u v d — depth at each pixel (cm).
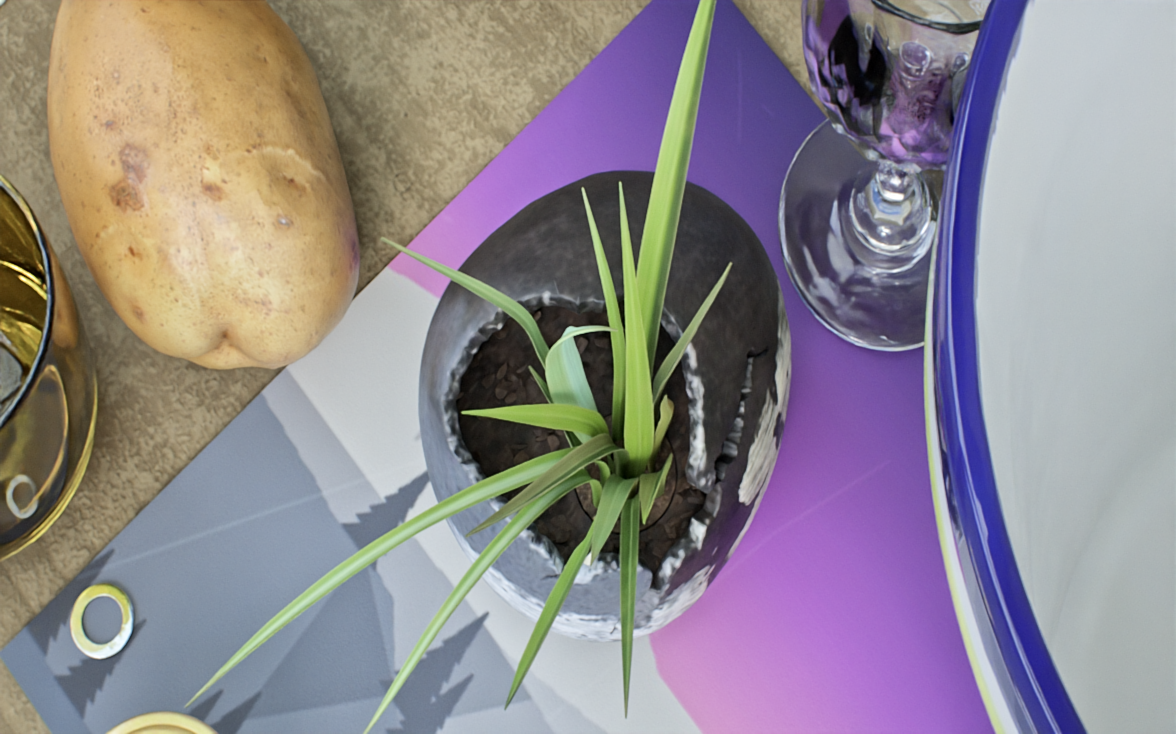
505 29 84.9
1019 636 51.3
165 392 81.4
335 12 85.1
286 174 76.5
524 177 83.1
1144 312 71.3
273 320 76.7
